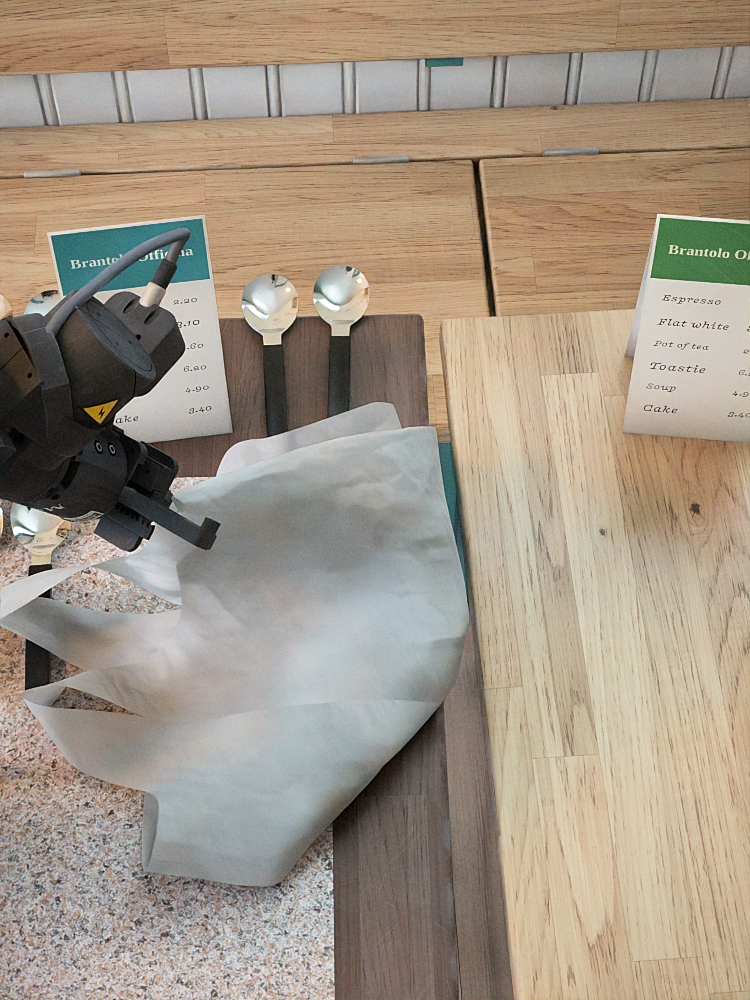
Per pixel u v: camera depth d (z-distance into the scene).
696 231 1.144
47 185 1.830
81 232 1.135
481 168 1.842
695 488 1.256
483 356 1.325
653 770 1.133
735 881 1.090
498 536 1.234
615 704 1.159
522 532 1.236
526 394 1.304
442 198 1.816
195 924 1.075
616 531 1.236
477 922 1.844
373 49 1.752
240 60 1.754
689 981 1.055
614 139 1.863
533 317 1.346
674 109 1.888
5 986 1.054
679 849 1.102
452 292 1.745
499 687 1.167
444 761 1.139
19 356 0.860
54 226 1.797
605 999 1.049
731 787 1.126
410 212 1.805
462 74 1.852
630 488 1.256
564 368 1.318
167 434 1.277
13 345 0.864
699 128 1.871
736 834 1.107
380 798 1.123
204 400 1.258
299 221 1.799
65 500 0.934
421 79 1.857
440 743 1.145
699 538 1.232
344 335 1.327
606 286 1.748
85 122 1.882
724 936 1.070
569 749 1.141
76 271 1.157
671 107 1.889
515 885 1.089
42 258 1.773
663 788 1.125
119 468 0.962
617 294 1.742
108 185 1.829
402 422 1.290
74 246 1.142
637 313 1.261
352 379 1.313
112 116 1.877
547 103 1.894
